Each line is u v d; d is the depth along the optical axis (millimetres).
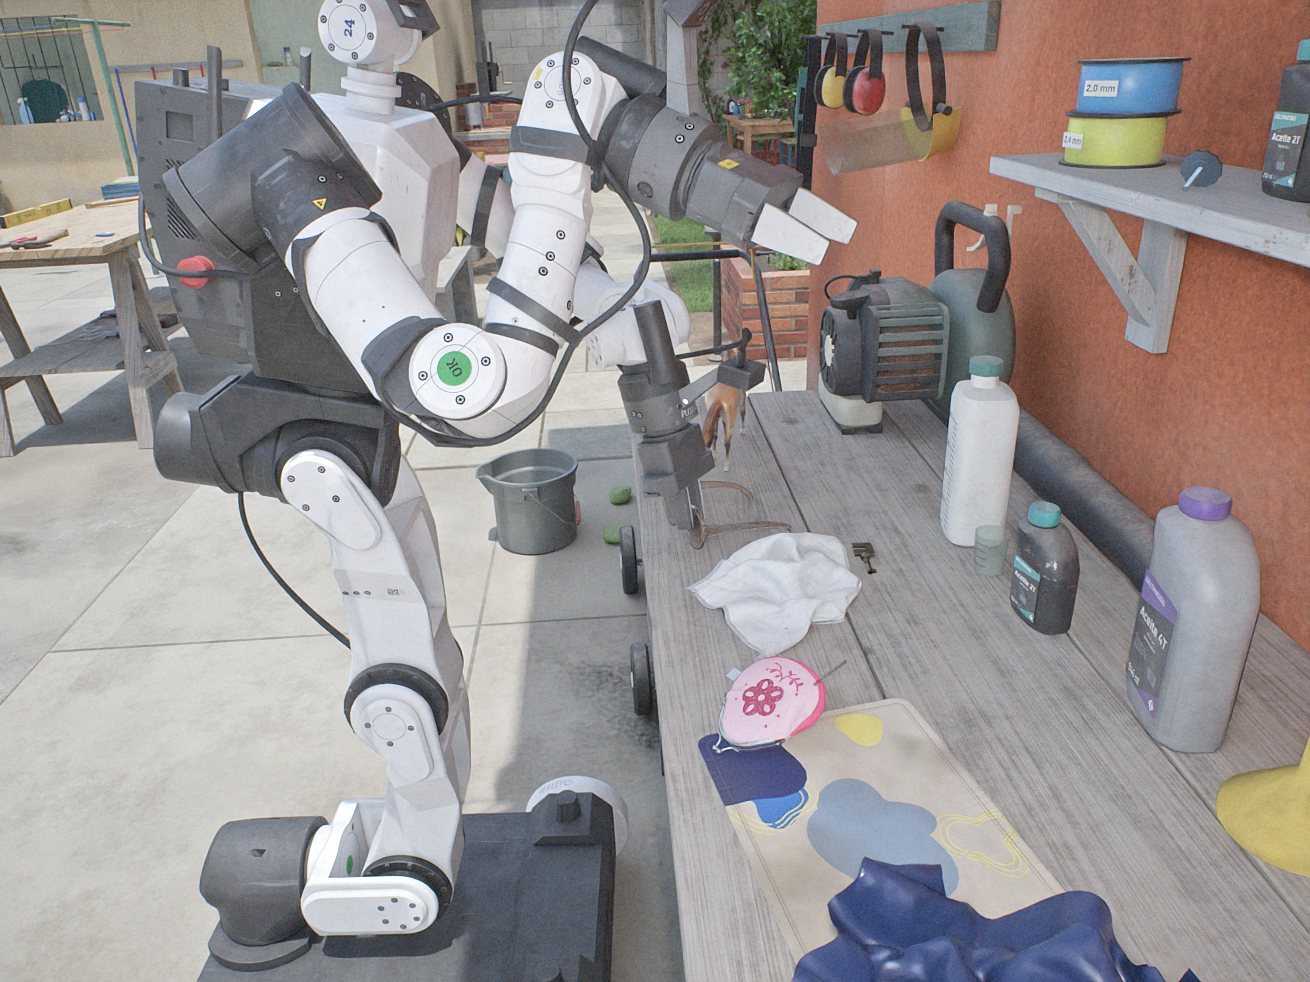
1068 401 1480
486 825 1735
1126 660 978
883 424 1614
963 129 1838
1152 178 982
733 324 5115
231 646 2622
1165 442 1224
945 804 800
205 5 8531
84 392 4812
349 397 1132
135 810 2047
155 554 3145
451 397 762
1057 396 1516
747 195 755
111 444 4110
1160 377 1226
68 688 2469
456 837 1493
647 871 1842
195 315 1043
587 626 2645
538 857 1632
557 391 4507
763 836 776
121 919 1782
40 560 3138
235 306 1039
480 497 3456
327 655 2564
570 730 2238
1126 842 757
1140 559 1030
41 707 2398
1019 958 596
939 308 1462
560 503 2998
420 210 995
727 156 799
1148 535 1051
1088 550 1191
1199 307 1136
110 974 1672
